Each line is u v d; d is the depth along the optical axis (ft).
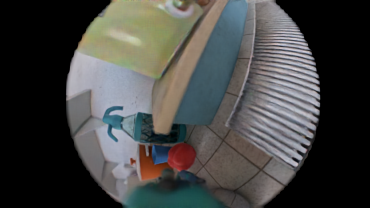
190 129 0.766
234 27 0.391
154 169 0.611
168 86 0.258
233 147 0.381
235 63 0.514
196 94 0.408
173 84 0.259
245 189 0.179
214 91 0.476
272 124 0.246
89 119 0.413
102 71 0.504
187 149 0.536
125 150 0.954
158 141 0.617
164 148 0.710
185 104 0.392
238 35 0.441
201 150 0.570
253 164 0.240
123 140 0.907
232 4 0.289
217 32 0.339
